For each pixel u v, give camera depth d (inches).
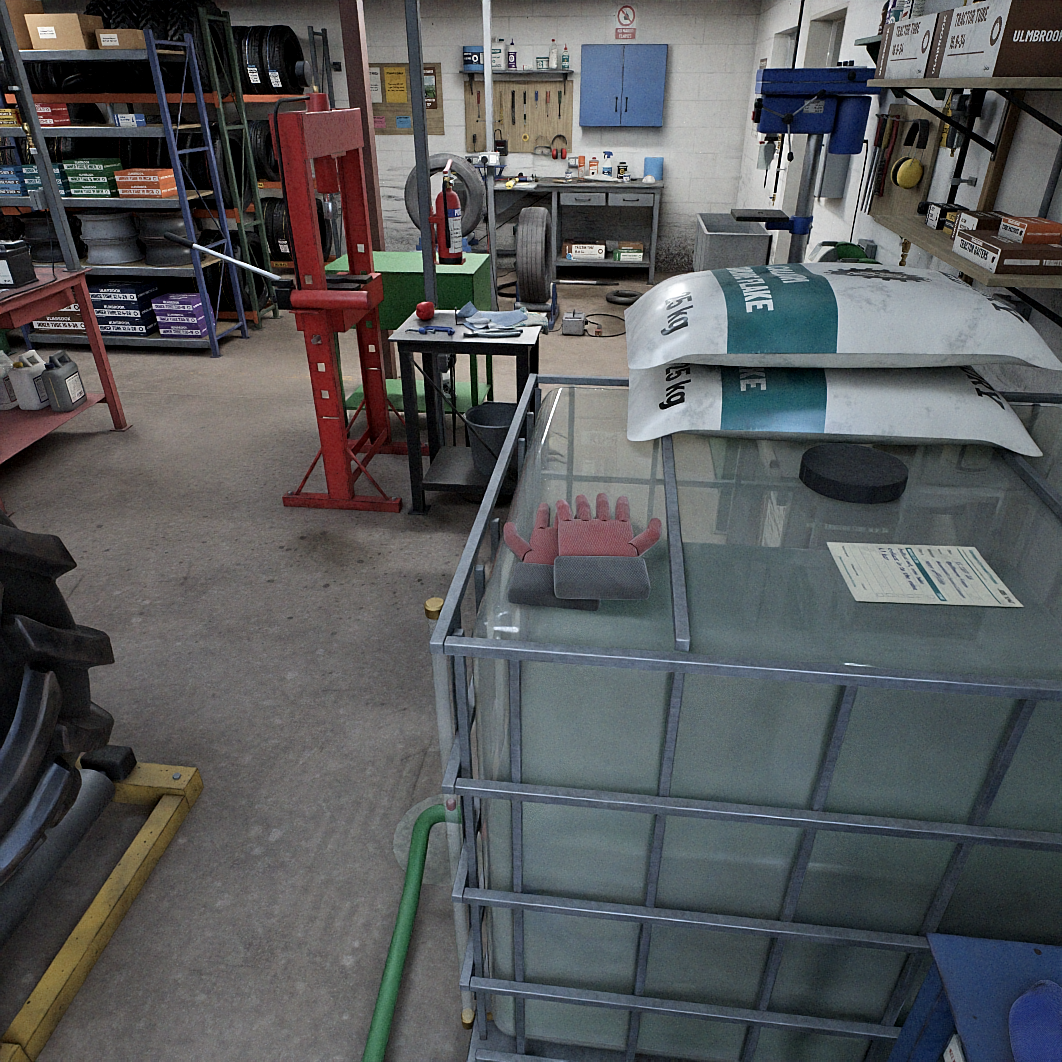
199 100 203.69
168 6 203.33
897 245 117.94
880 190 120.49
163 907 72.91
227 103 306.46
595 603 37.92
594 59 276.31
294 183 113.44
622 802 40.12
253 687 99.53
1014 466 51.98
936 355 50.16
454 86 293.95
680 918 44.59
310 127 111.78
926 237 79.58
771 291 52.24
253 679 100.87
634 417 57.12
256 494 146.36
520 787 40.95
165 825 78.18
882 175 119.51
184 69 196.60
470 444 138.36
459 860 48.01
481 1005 54.77
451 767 42.16
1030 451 52.31
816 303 50.88
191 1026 63.67
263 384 199.98
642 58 274.41
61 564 59.41
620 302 270.02
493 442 134.09
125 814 82.22
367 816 81.97
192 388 197.47
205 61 207.63
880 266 59.34
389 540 131.53
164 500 144.32
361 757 89.16
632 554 39.74
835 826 39.08
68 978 64.78
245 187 235.93
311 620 111.95
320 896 73.89
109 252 212.25
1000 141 84.07
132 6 204.09
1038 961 33.91
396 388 175.80
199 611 113.90
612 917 45.07
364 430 173.29
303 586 119.53
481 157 217.76
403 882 75.18
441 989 66.27
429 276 139.58
